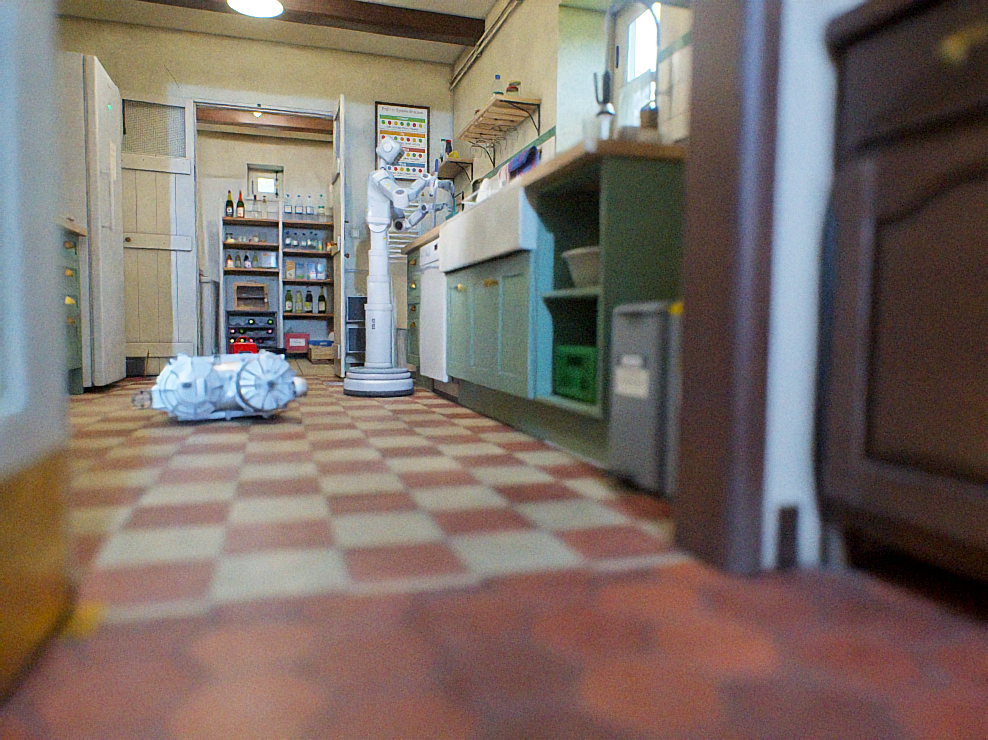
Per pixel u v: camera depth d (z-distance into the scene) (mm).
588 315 2371
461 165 5161
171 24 4905
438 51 5333
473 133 4286
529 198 2299
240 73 5137
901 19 1012
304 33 5031
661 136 1967
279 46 5204
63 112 3716
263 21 4839
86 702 725
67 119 3724
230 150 7687
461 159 5043
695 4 1190
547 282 2318
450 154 5210
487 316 2820
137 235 4901
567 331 2352
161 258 4996
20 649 751
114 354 4114
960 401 910
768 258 1095
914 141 993
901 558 1214
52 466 864
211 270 7713
